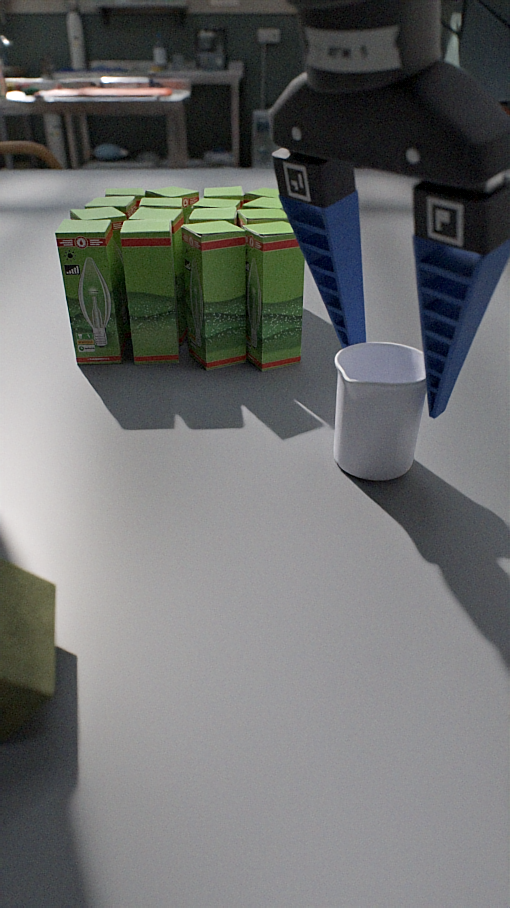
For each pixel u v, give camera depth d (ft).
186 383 1.616
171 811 0.708
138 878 0.650
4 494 1.212
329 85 0.818
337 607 0.968
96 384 1.610
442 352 1.055
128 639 0.915
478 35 9.985
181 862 0.663
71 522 1.140
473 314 0.961
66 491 1.220
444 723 0.801
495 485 1.240
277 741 0.780
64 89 11.385
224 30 15.522
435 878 0.650
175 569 1.038
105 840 0.681
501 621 0.945
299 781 0.737
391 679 0.857
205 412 1.487
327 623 0.941
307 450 1.347
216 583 1.011
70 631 0.927
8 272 2.417
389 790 0.728
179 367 1.697
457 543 1.094
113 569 1.038
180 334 1.800
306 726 0.798
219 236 1.507
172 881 0.648
